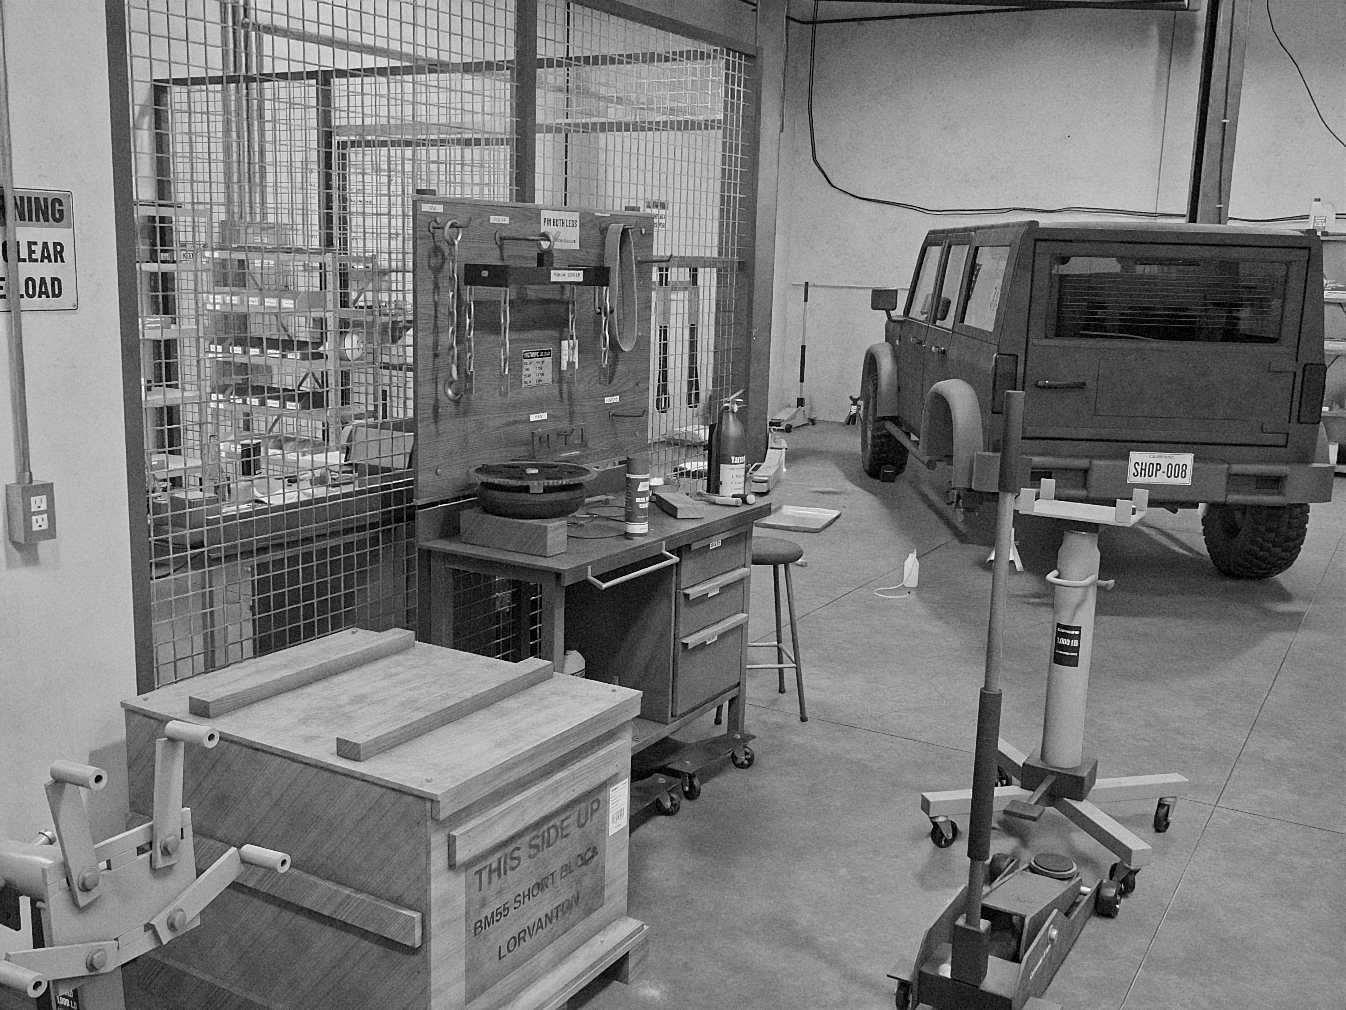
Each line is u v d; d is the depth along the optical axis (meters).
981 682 5.345
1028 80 12.188
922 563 7.402
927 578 7.058
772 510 8.641
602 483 4.421
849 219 13.256
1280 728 4.917
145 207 6.415
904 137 12.851
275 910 2.717
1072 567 3.721
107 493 2.886
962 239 7.871
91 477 2.847
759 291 10.014
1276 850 3.883
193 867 1.841
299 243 7.909
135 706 2.841
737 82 5.249
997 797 3.812
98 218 2.786
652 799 3.848
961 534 8.217
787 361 13.826
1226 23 9.577
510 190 5.873
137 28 6.792
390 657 3.228
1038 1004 2.884
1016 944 3.104
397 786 2.481
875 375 10.121
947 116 12.612
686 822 3.948
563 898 2.893
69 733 2.877
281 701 2.897
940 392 7.206
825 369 13.624
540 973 2.849
